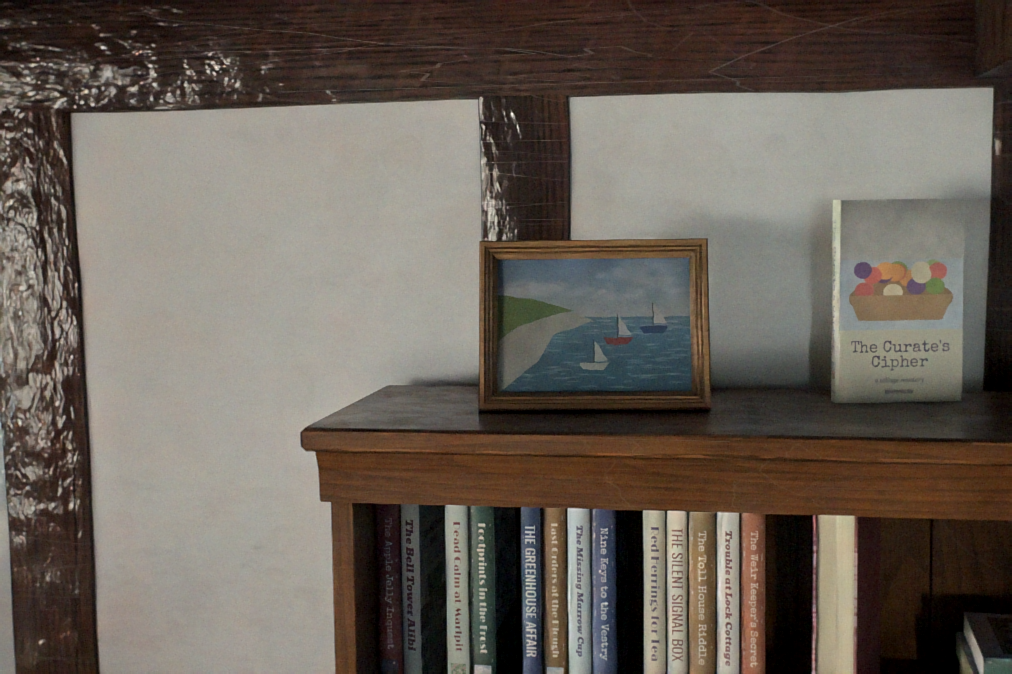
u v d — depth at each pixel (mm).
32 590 1522
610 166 1370
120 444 1493
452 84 1384
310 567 1468
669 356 1223
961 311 1238
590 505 1133
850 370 1240
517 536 1398
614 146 1368
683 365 1221
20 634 1530
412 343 1424
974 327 1324
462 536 1221
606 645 1202
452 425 1155
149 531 1497
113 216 1468
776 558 1354
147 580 1503
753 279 1357
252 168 1436
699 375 1213
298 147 1425
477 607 1223
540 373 1227
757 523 1171
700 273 1226
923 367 1242
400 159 1407
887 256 1231
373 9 1391
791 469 1095
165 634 1505
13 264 1488
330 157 1420
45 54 1457
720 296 1364
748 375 1367
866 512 1095
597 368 1225
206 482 1479
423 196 1407
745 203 1351
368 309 1429
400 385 1409
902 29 1304
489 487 1146
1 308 1496
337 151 1418
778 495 1105
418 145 1403
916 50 1303
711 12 1333
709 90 1342
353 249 1425
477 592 1222
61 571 1514
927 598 1332
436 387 1390
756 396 1298
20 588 1525
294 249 1437
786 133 1337
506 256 1242
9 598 1534
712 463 1104
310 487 1459
